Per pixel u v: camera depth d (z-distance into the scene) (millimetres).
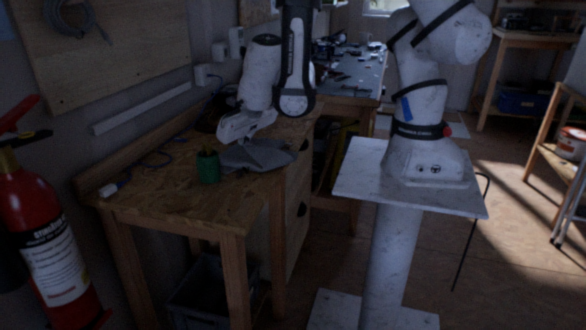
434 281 1636
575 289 1593
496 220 2061
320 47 2505
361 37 2792
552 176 2540
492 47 3431
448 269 1706
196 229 814
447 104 3810
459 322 1437
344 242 1878
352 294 1566
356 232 1954
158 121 1099
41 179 632
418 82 753
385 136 3169
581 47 1972
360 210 2142
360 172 873
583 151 2063
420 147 798
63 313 722
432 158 802
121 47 882
